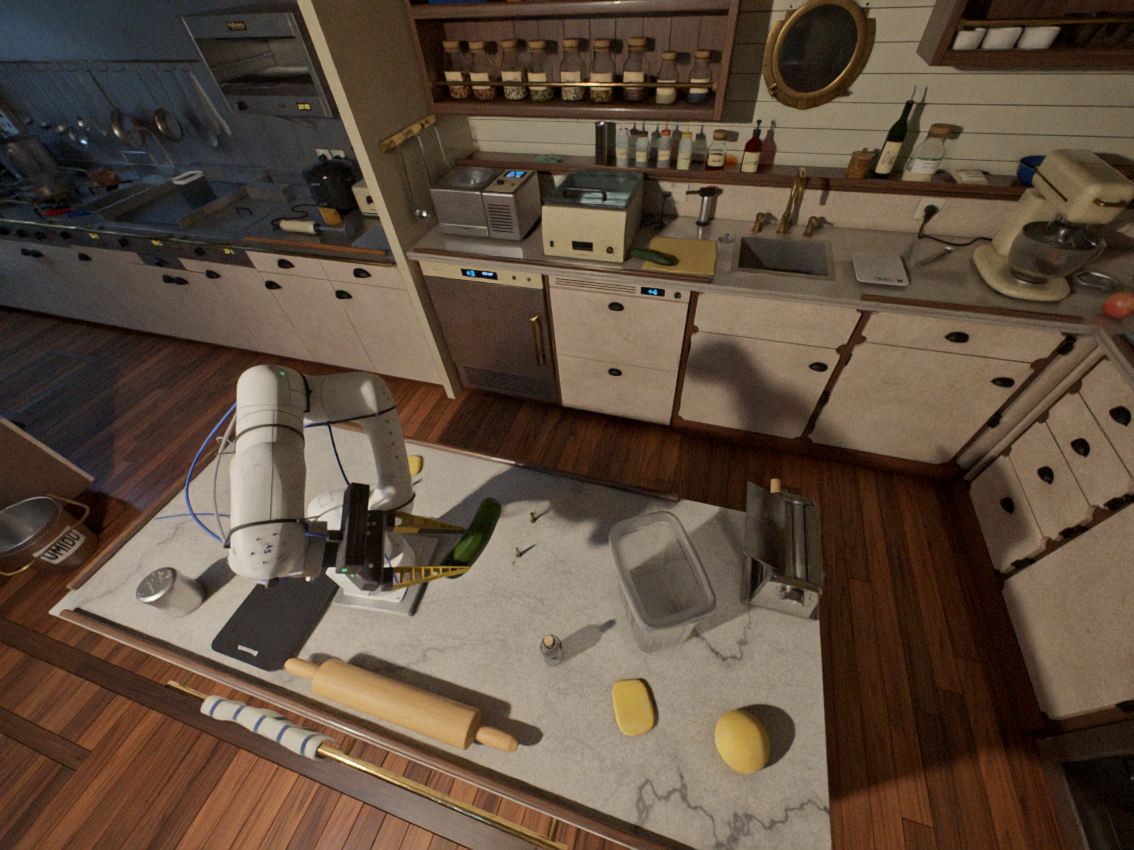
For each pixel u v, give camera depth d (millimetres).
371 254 2036
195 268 2467
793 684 796
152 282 2680
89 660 1759
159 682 1693
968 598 1752
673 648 846
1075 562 1376
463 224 1998
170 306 2813
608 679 816
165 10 2189
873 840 1309
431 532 736
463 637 878
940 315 1528
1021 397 1691
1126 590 1212
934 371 1712
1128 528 1238
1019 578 1576
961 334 1575
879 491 2094
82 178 3119
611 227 1733
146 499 2275
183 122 2548
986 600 1717
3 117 2934
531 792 714
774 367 1907
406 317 2267
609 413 2430
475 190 1876
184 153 2783
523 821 1376
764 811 685
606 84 1717
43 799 1471
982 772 1400
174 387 2862
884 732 1480
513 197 1840
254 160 2672
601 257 1823
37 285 3099
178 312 2836
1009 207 1723
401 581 661
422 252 1968
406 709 749
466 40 1929
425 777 1460
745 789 703
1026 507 1605
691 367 2036
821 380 1887
